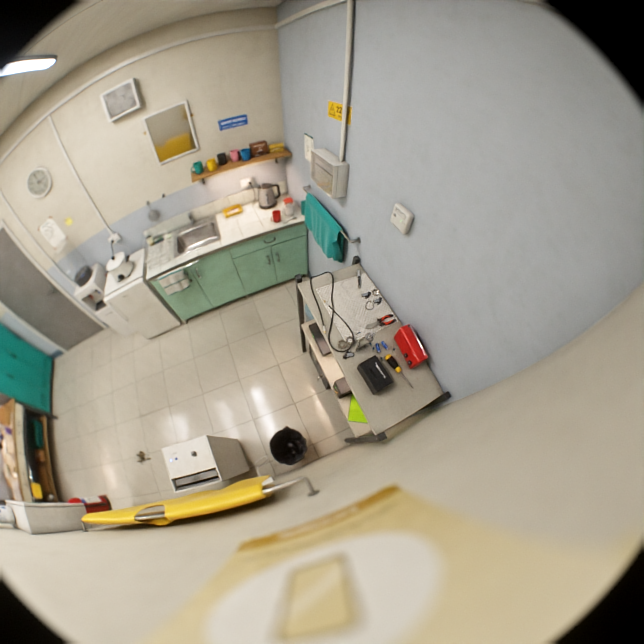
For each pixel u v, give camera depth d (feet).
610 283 0.661
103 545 0.914
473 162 1.485
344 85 2.180
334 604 0.330
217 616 0.294
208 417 6.366
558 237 1.033
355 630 0.198
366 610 0.267
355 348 3.706
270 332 7.739
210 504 1.831
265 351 7.417
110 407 6.245
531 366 1.619
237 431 6.202
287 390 6.819
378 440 3.003
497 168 1.289
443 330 2.963
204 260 6.000
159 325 7.197
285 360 7.275
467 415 1.840
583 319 0.990
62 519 1.122
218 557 0.862
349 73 1.984
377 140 2.497
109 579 0.369
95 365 6.992
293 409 6.547
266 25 2.091
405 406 3.240
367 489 1.426
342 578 0.464
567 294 1.108
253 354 7.366
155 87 2.555
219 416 6.396
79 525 1.358
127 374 6.902
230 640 0.177
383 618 0.216
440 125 1.546
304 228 6.633
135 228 5.485
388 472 1.603
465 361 2.691
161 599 0.341
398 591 0.303
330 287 4.274
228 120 4.249
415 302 3.381
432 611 0.177
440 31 0.649
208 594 0.441
